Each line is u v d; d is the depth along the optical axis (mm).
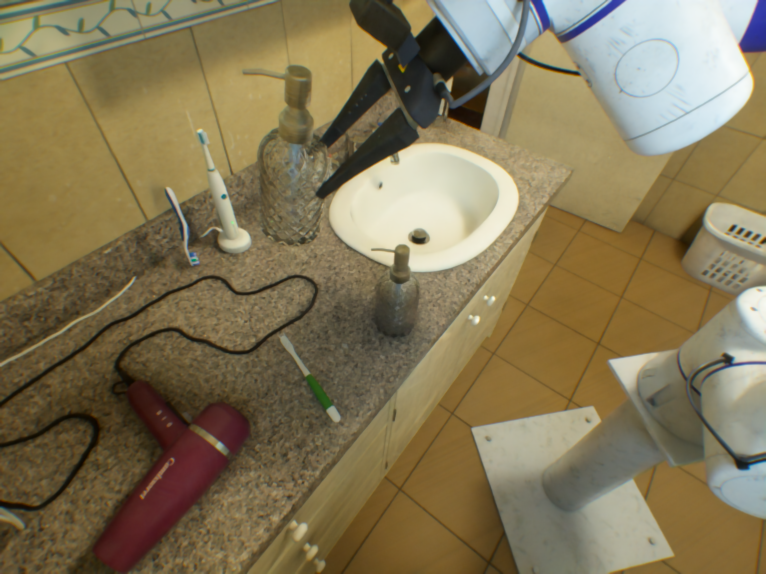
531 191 1052
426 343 740
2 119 547
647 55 318
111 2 577
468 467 1416
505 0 312
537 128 2138
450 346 1075
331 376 689
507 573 1225
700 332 755
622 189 2093
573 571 1225
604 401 1600
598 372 1683
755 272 2026
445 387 1407
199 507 554
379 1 318
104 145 663
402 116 362
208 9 687
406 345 735
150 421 587
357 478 948
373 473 1092
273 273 831
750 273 2045
